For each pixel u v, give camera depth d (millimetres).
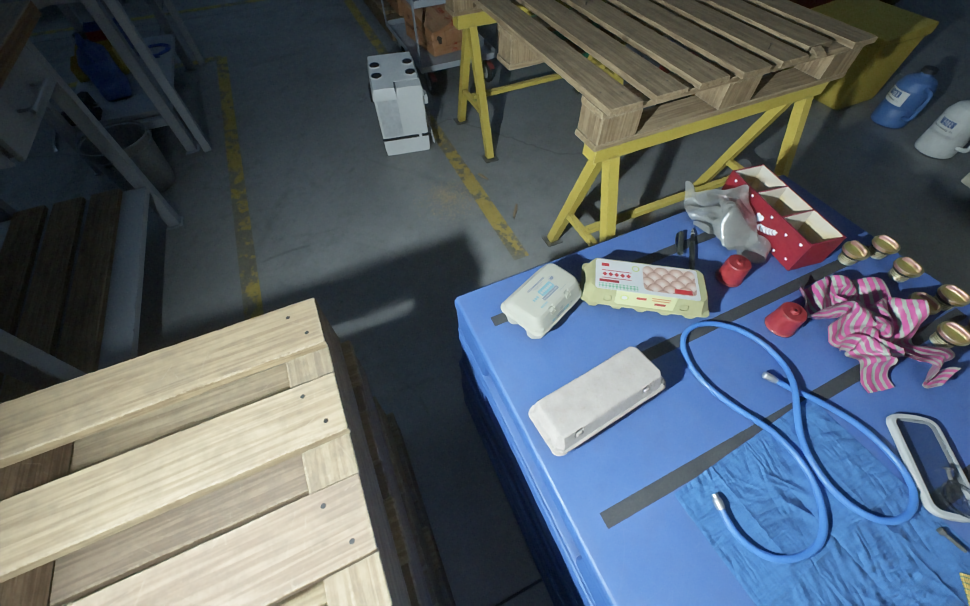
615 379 677
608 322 826
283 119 2357
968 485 628
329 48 2923
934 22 2106
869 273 898
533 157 2118
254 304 1562
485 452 1226
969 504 622
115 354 1183
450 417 1291
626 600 555
